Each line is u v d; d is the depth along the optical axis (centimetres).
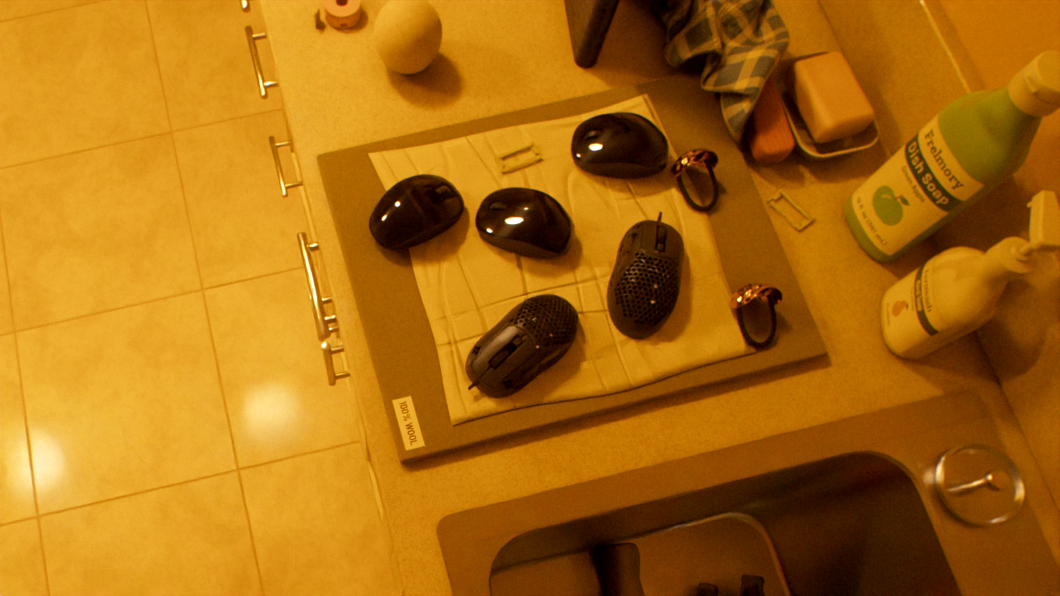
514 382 65.0
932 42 66.5
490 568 64.1
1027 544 64.2
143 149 179.7
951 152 59.1
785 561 87.5
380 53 73.4
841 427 66.9
